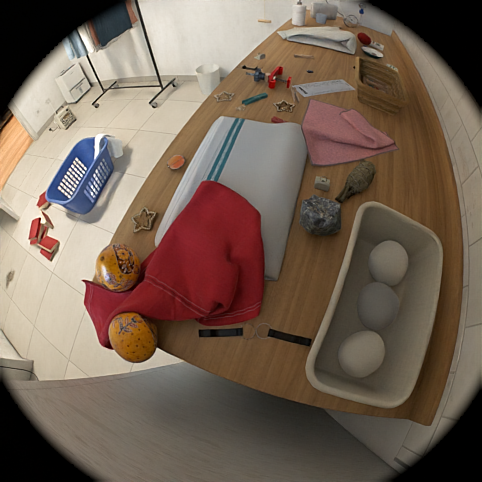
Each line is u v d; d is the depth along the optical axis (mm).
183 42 1608
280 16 1172
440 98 434
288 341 347
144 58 1848
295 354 341
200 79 1766
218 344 352
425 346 246
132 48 1718
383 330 338
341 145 481
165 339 357
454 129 375
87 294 380
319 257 394
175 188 457
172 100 1943
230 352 347
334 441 380
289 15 1140
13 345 1164
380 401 228
